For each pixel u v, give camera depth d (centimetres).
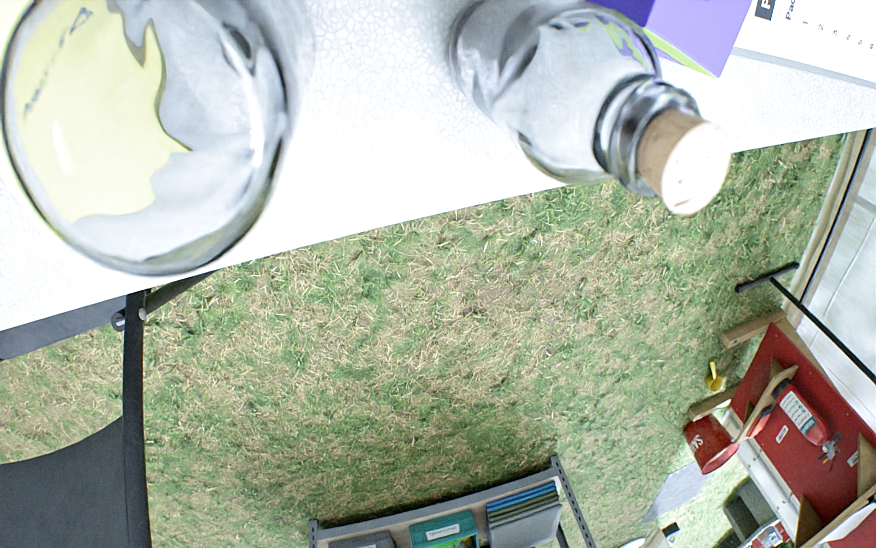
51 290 14.6
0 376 96.9
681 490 278.8
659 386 175.5
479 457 169.5
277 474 148.1
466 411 146.8
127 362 35.5
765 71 16.5
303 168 14.9
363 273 107.5
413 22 13.0
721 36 11.1
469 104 14.9
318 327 113.7
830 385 132.2
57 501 32.9
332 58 13.0
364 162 15.3
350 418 137.6
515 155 16.5
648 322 146.7
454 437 156.8
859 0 15.1
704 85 16.4
